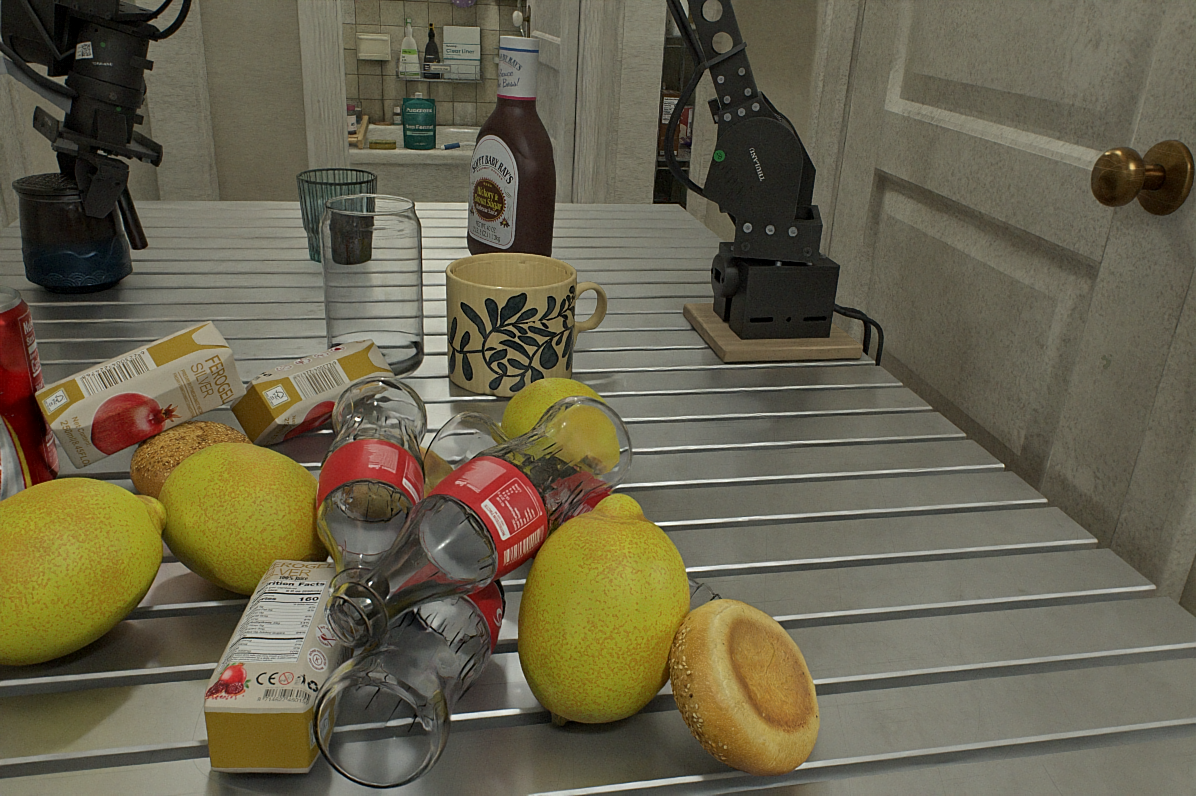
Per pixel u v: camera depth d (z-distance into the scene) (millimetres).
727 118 807
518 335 729
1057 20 978
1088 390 941
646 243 1211
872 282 1401
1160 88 841
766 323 857
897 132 1298
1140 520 855
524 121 1006
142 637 464
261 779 387
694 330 926
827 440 707
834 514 609
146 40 896
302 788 384
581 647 392
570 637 394
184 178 2826
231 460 477
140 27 873
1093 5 926
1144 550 851
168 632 469
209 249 1088
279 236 1157
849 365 859
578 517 427
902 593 530
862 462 676
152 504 466
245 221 1213
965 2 1138
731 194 821
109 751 398
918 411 772
